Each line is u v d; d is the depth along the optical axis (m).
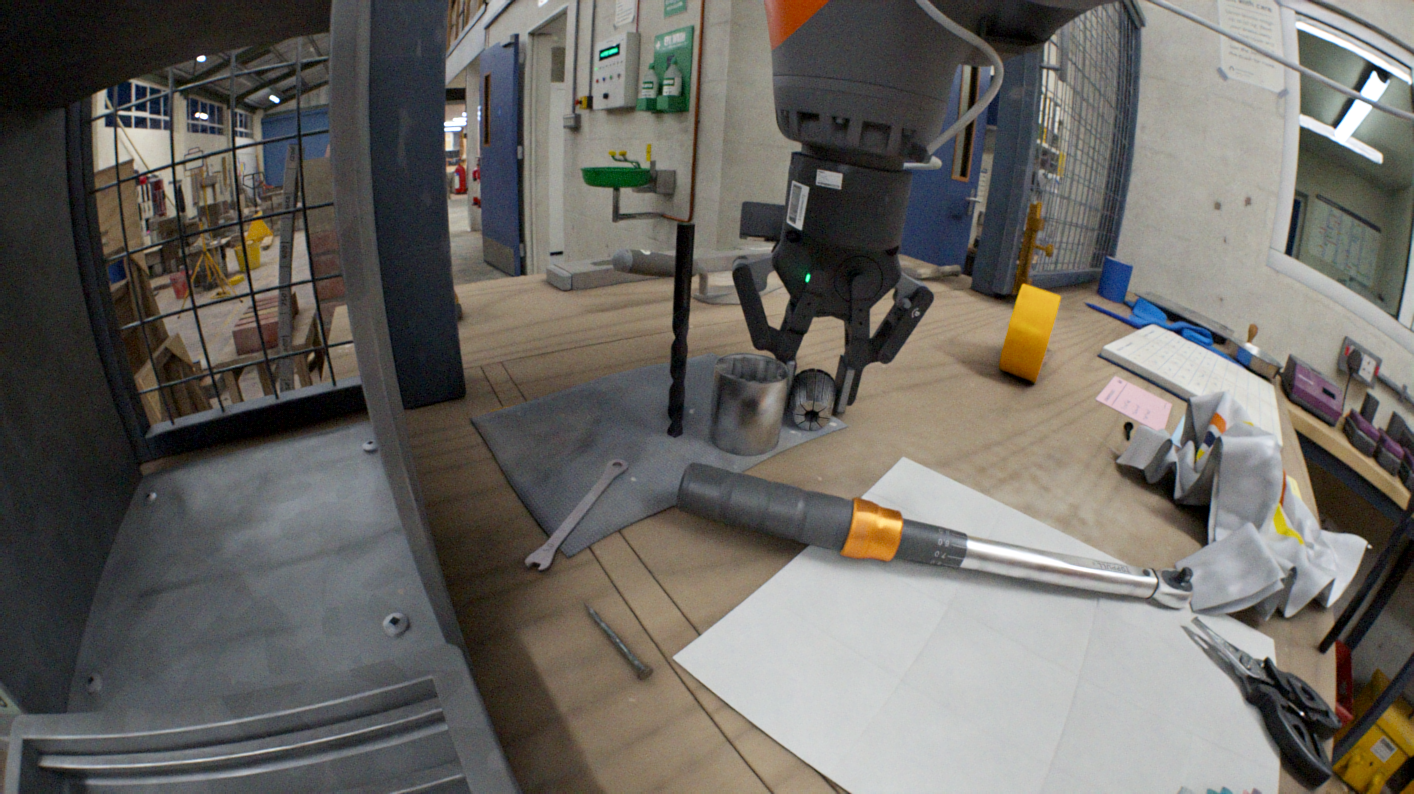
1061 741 0.134
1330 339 0.557
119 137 5.683
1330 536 0.154
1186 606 0.179
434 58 0.251
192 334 2.926
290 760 0.113
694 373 0.416
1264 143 0.613
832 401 0.341
